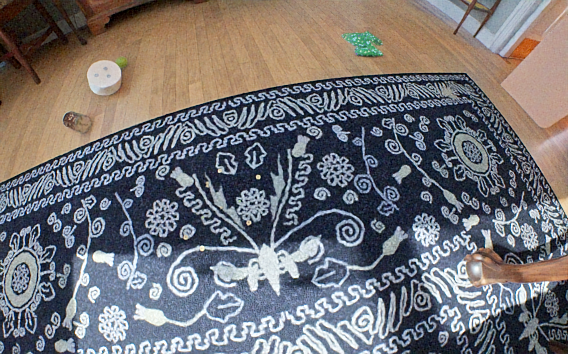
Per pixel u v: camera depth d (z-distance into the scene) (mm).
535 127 804
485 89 887
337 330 456
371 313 471
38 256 482
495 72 993
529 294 463
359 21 1069
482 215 578
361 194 598
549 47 605
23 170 616
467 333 434
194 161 630
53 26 906
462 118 758
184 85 780
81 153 642
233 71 813
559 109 679
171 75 811
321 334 452
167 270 501
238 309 473
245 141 661
